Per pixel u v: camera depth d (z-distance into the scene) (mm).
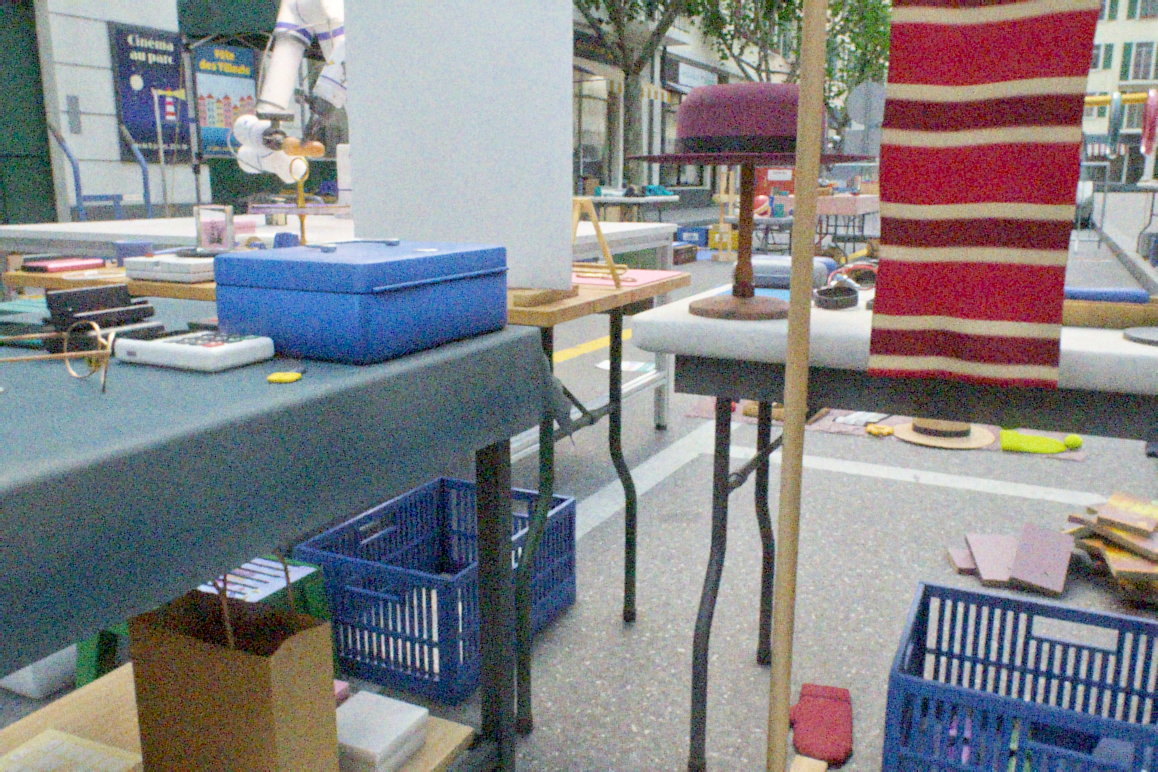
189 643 873
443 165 1473
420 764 1046
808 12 1020
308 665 892
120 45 9564
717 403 1408
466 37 1413
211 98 10654
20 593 521
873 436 3383
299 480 715
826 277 1593
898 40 977
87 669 1585
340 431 754
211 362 789
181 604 957
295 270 836
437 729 1112
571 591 2048
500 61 1396
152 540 596
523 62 1380
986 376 1004
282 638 939
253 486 672
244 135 3181
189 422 635
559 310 1362
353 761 1016
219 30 6796
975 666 1594
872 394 1181
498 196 1441
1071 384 1047
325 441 739
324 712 913
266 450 682
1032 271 971
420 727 1067
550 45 1357
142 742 933
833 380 1199
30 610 527
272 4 6546
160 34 9975
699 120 1207
